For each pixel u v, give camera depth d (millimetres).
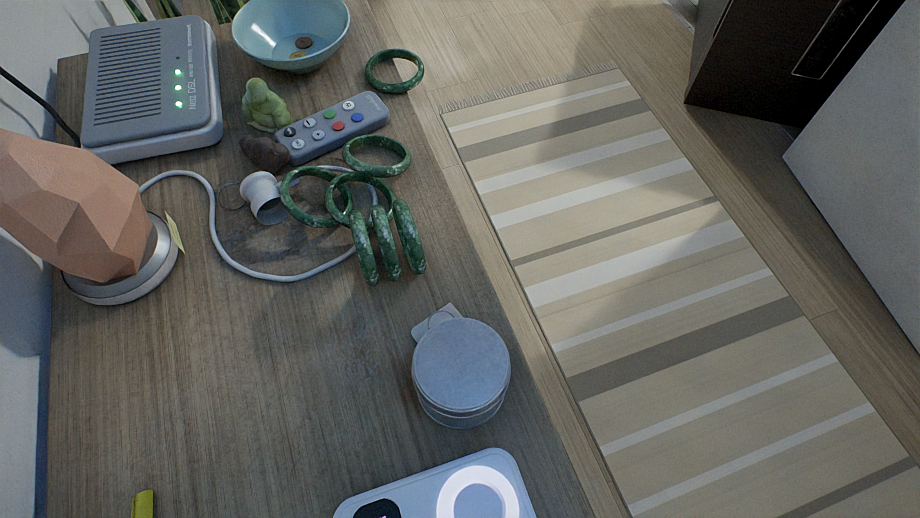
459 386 384
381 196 541
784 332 1326
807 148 1510
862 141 1334
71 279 465
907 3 1161
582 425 1211
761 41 1475
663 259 1430
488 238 1465
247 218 526
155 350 456
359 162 520
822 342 1314
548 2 2000
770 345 1309
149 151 549
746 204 1531
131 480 404
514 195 1535
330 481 405
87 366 449
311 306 478
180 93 562
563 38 1895
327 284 490
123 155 544
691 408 1229
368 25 678
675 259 1431
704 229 1481
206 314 474
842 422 1215
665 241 1459
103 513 392
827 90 1539
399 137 582
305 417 429
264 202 492
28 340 453
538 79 1787
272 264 500
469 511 369
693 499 1131
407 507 369
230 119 594
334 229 521
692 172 1584
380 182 532
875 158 1309
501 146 1629
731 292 1382
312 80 626
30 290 477
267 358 453
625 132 1663
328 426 425
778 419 1218
